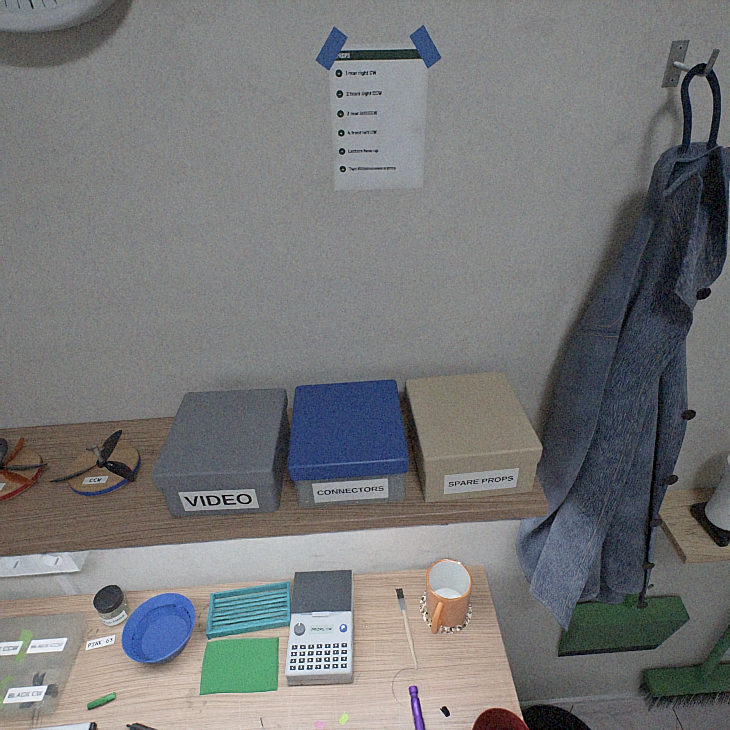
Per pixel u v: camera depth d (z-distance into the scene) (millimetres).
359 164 603
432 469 608
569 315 738
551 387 812
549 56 550
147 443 754
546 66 556
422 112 575
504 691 850
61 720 844
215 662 906
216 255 658
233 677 885
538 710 1304
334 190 619
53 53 525
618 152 611
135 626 933
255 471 595
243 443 632
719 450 916
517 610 1186
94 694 873
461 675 873
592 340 642
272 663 901
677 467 936
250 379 772
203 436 645
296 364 761
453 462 604
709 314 750
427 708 835
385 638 928
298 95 559
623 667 1381
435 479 622
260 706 848
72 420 798
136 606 998
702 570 1133
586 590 800
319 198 623
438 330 740
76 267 657
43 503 671
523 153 606
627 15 533
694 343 778
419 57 544
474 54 546
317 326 725
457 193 629
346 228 647
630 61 557
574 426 686
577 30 538
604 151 610
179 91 550
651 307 596
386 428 643
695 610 1230
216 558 1015
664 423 681
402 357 764
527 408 835
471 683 862
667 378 658
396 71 550
